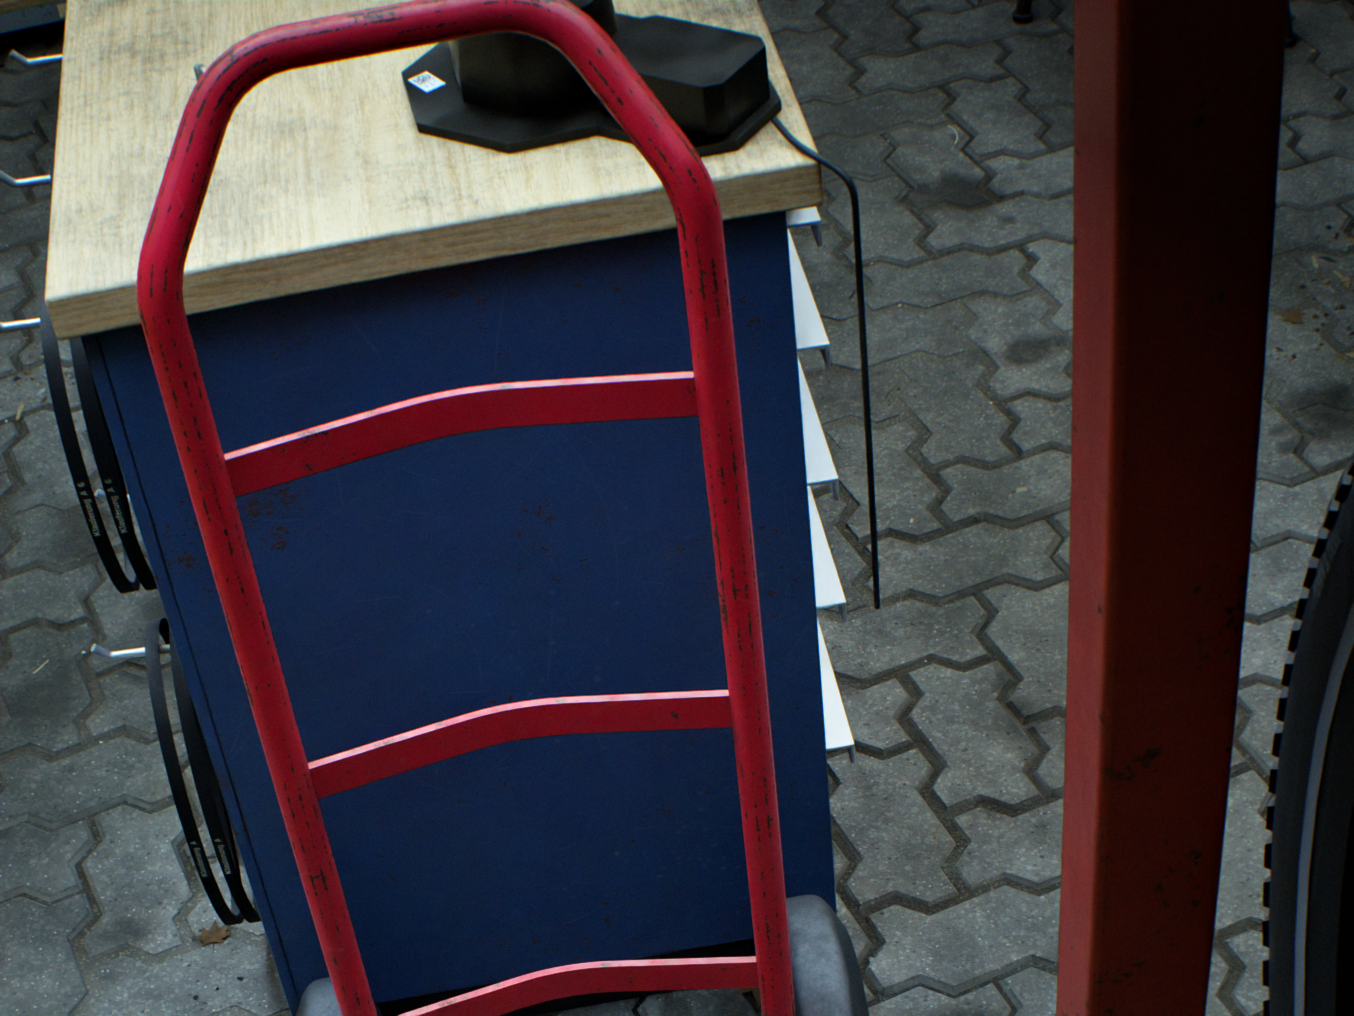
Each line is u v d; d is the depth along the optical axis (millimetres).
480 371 1883
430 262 1788
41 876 2700
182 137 1404
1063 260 3208
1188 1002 680
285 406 1886
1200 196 486
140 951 2612
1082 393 550
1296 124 3370
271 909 2300
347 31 1388
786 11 3732
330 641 2067
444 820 2238
